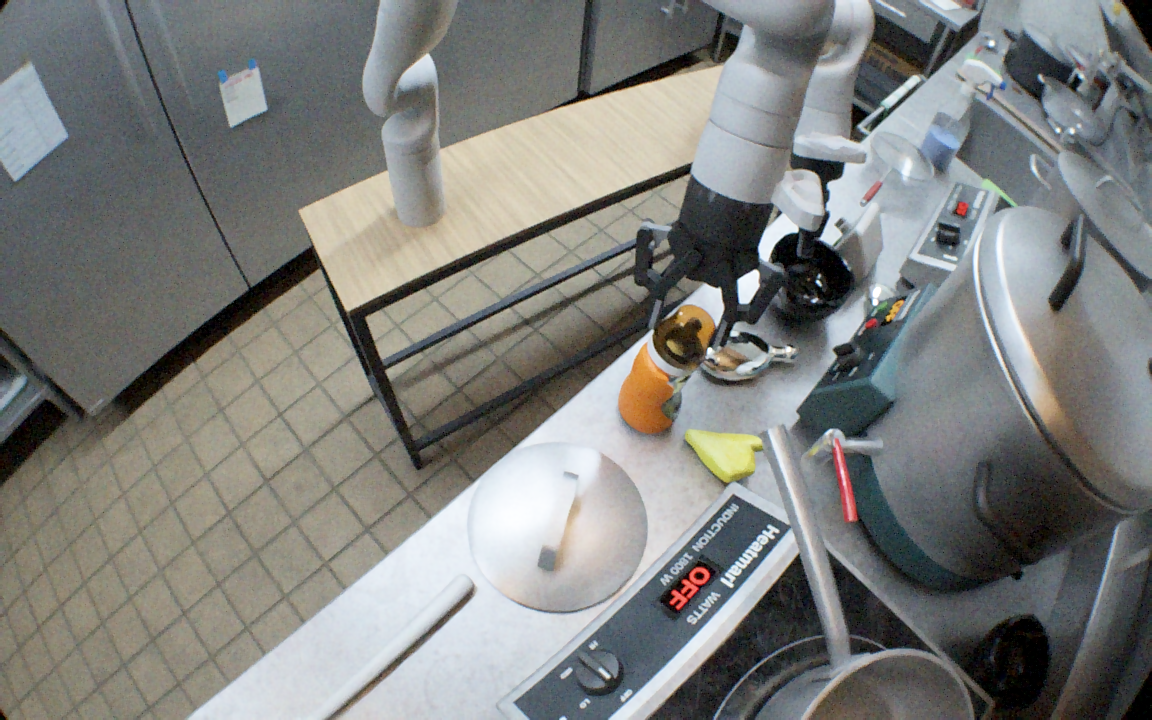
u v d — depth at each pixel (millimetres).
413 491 1530
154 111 1023
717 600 490
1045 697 428
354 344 1418
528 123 1197
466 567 580
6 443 1424
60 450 1453
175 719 1097
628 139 1187
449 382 1708
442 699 505
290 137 1409
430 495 1526
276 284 1855
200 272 1454
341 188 1690
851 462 620
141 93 962
